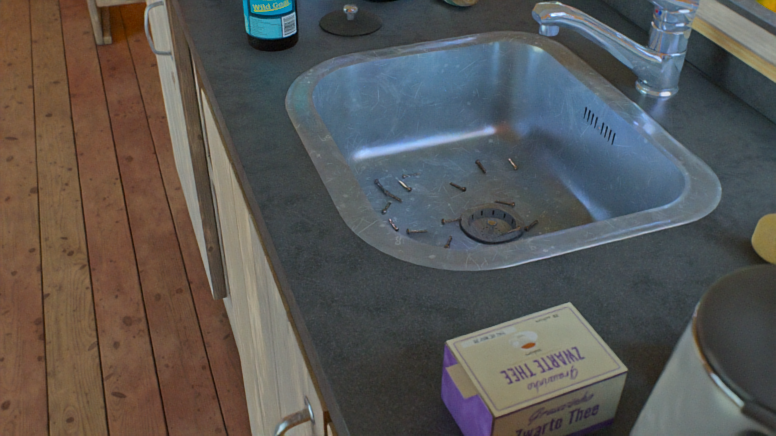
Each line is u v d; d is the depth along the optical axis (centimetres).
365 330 69.6
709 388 38.9
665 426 42.5
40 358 189.4
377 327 69.9
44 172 248.8
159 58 197.5
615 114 98.9
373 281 74.5
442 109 116.4
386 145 115.9
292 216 82.0
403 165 115.5
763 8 123.5
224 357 190.2
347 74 108.0
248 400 148.0
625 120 97.3
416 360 67.0
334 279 74.6
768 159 91.2
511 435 57.1
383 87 111.2
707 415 39.1
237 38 113.9
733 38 100.0
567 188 109.7
